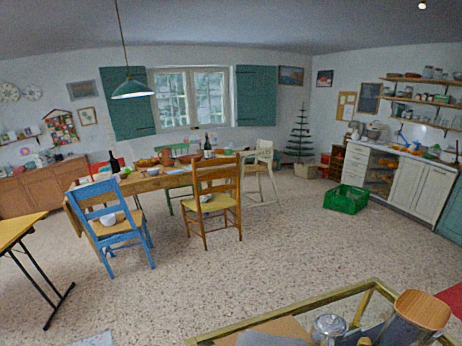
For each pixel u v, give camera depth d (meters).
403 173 2.674
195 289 1.872
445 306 0.472
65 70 1.932
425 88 2.170
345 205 2.895
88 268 2.072
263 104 3.445
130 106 2.631
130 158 3.378
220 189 1.855
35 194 2.710
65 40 1.471
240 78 2.979
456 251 2.475
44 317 1.626
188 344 0.692
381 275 2.063
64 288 1.870
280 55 2.890
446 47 1.655
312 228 2.616
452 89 1.942
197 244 2.336
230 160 1.684
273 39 2.239
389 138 3.046
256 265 2.099
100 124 2.734
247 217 2.778
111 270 1.908
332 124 3.720
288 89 3.466
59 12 0.974
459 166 2.167
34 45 1.389
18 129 2.184
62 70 1.915
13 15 0.846
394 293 0.871
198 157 2.069
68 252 2.293
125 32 1.601
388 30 1.612
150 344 1.502
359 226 2.716
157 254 2.215
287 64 3.060
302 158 4.816
